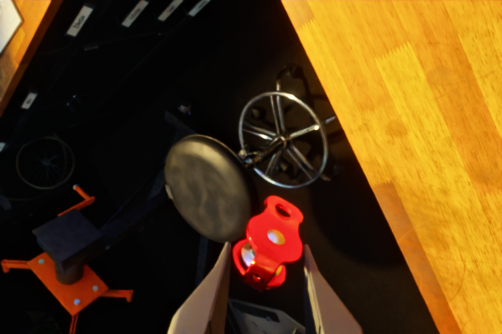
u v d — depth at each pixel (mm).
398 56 395
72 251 1260
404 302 1552
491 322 455
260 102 1574
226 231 1035
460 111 381
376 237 1504
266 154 1239
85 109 1888
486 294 444
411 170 438
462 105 377
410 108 410
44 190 2802
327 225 1631
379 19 391
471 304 462
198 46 1656
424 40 374
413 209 457
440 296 484
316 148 1501
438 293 484
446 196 426
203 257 2058
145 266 2882
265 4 1379
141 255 2844
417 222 461
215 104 1734
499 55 341
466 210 418
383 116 432
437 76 380
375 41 403
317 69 457
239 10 1455
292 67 1371
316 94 1402
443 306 487
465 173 403
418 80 393
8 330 8085
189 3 1229
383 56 404
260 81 1530
